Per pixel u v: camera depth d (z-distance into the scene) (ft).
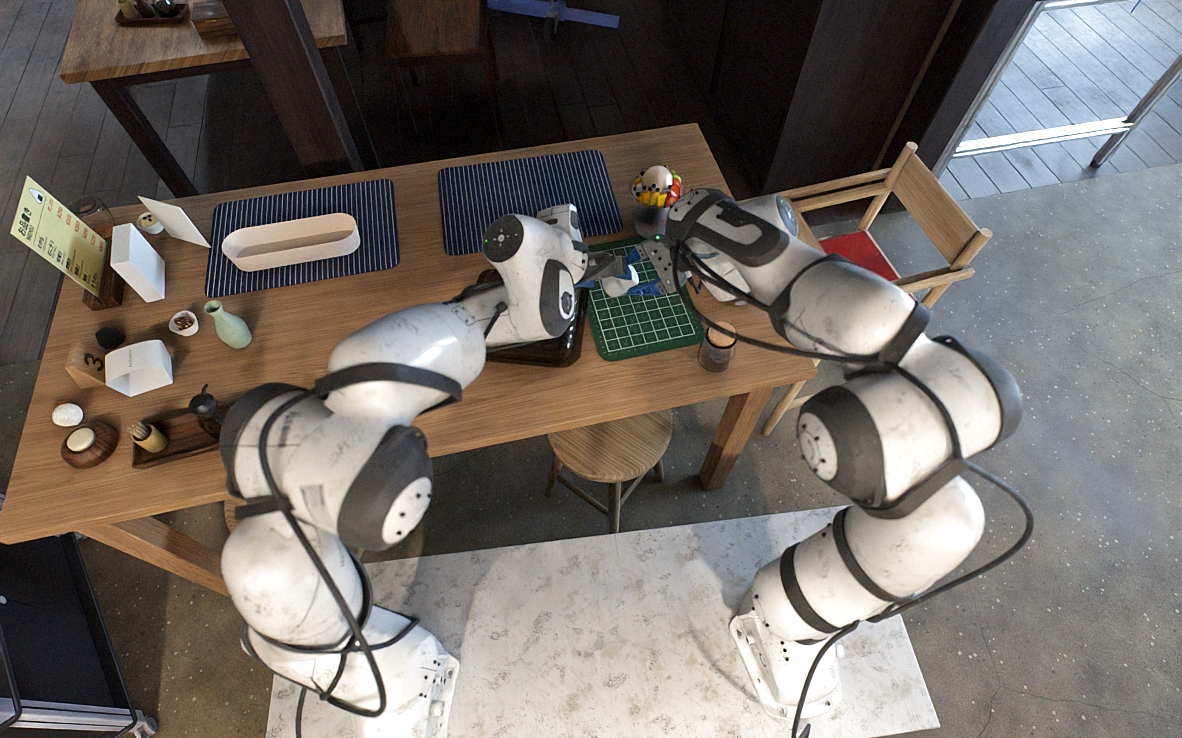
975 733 5.003
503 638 3.671
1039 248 7.738
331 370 2.005
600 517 5.895
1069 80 9.549
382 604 3.763
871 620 2.746
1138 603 5.541
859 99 6.960
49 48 9.690
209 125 8.781
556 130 8.807
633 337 4.115
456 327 2.229
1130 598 5.562
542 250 2.892
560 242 3.041
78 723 4.271
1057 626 5.433
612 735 3.420
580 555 3.929
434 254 4.487
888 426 1.892
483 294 3.008
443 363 2.127
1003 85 9.464
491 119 8.915
